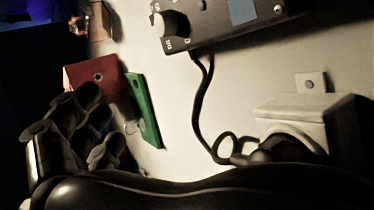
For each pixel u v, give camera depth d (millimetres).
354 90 160
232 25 186
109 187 67
